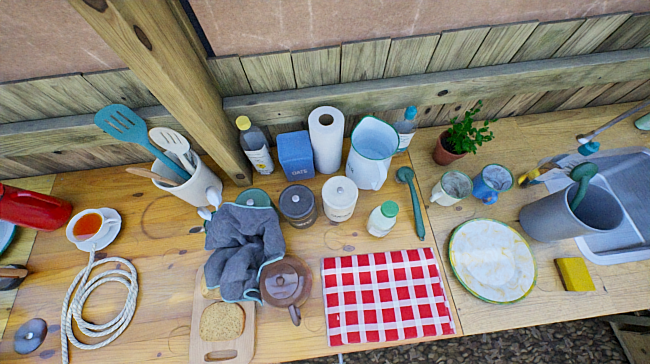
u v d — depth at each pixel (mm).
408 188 770
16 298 676
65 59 513
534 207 671
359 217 738
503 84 650
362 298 646
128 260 707
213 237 621
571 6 550
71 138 629
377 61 579
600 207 605
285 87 616
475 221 702
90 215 710
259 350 612
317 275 677
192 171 645
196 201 715
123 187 800
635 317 1222
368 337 609
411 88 620
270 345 615
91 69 541
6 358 621
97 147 736
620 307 626
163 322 642
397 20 527
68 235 681
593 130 789
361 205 752
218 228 606
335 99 621
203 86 513
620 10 575
